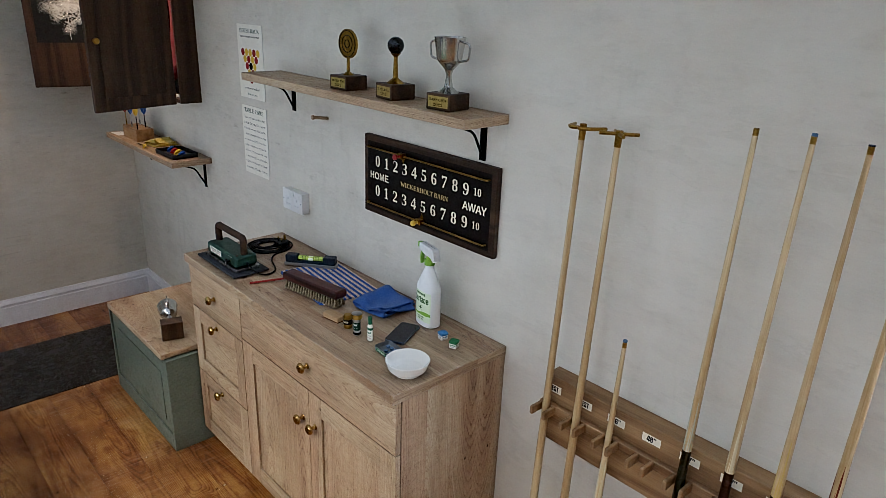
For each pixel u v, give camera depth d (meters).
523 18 1.723
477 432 2.062
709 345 1.445
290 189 2.729
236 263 2.441
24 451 2.850
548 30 1.674
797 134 1.300
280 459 2.432
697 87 1.426
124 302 3.172
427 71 2.029
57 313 4.049
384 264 2.409
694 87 1.431
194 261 2.574
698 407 1.493
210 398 2.835
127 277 4.275
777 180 1.346
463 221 2.023
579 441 1.816
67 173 3.886
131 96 2.966
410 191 2.179
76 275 4.080
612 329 1.726
